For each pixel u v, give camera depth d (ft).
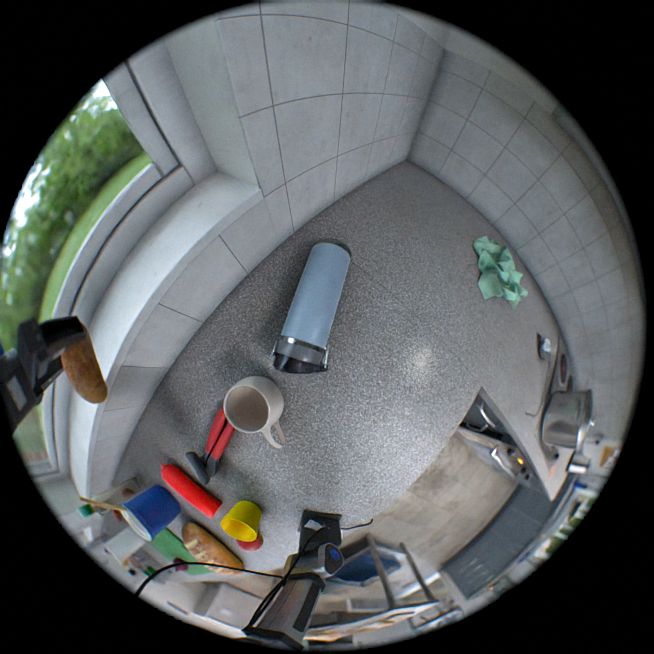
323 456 1.020
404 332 1.196
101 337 0.601
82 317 0.544
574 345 0.957
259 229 1.030
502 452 1.491
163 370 1.063
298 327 0.936
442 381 1.121
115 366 0.599
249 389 1.082
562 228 0.584
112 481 0.714
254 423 0.980
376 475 0.980
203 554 0.490
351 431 1.059
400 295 1.252
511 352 1.155
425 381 1.124
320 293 0.972
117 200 0.457
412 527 2.899
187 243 0.707
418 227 1.398
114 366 0.592
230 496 0.915
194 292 0.935
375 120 0.795
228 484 0.943
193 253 0.738
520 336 1.187
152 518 0.462
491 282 1.208
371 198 1.462
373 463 1.004
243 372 1.135
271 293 1.249
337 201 1.442
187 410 1.063
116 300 0.650
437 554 2.244
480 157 0.943
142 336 0.734
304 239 1.344
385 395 1.108
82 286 0.485
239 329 1.195
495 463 1.865
